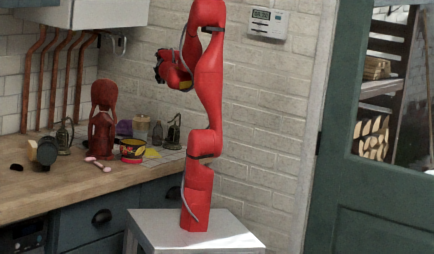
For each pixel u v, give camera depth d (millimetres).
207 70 2851
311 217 3347
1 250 2724
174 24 3570
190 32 2915
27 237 2811
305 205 3339
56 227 2886
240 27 3409
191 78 3060
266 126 3400
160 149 3484
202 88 2856
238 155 3485
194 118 3574
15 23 3345
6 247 2740
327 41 3203
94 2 3242
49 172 3033
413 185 3113
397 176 3141
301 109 3310
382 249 3212
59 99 3644
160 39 3614
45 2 3002
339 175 3262
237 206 3517
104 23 3315
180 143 3612
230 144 3498
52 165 3115
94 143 3253
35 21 3263
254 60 3392
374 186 3193
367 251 3245
